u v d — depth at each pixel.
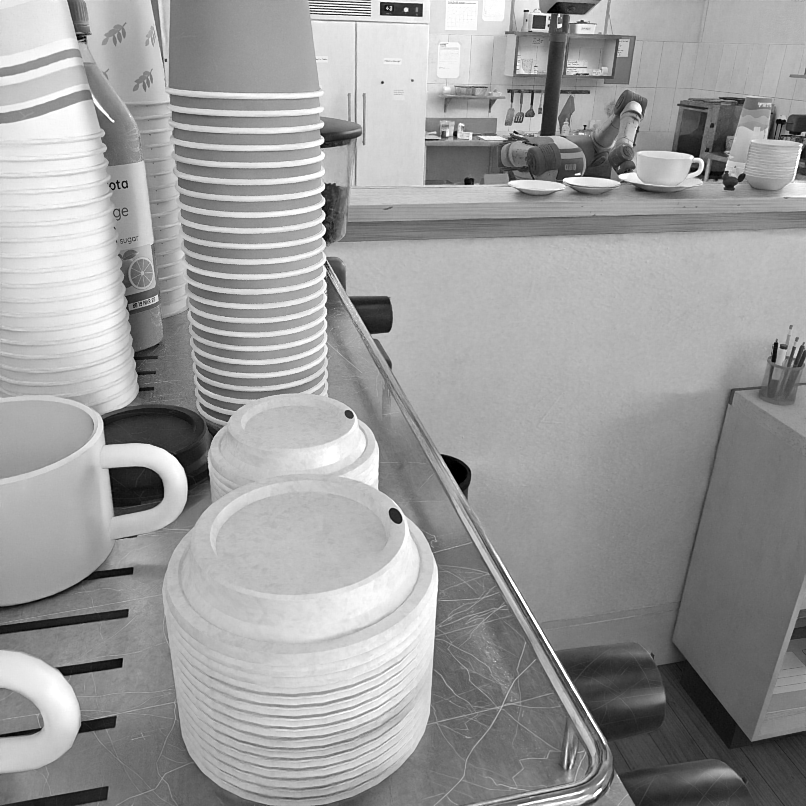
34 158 0.419
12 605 0.331
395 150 6.460
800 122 5.779
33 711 0.282
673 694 2.202
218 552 0.251
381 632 0.233
